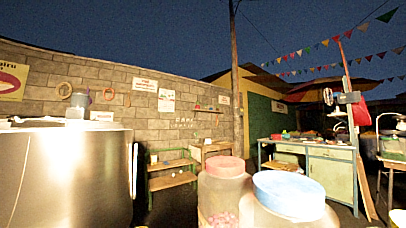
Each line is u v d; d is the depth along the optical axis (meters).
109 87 1.607
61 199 0.313
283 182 0.152
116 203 0.478
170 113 2.124
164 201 1.424
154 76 2.015
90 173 0.390
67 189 0.327
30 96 1.091
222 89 2.954
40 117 0.311
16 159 0.267
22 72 1.069
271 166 1.893
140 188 1.714
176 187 1.806
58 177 0.313
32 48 1.112
